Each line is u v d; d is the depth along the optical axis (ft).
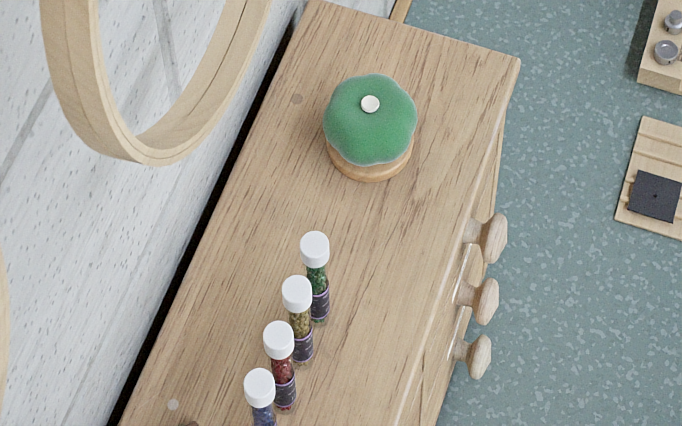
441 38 3.374
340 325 2.979
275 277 3.041
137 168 2.711
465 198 3.139
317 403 2.887
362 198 3.142
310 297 2.724
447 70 3.324
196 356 2.946
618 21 4.551
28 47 2.135
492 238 3.276
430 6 4.594
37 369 2.487
